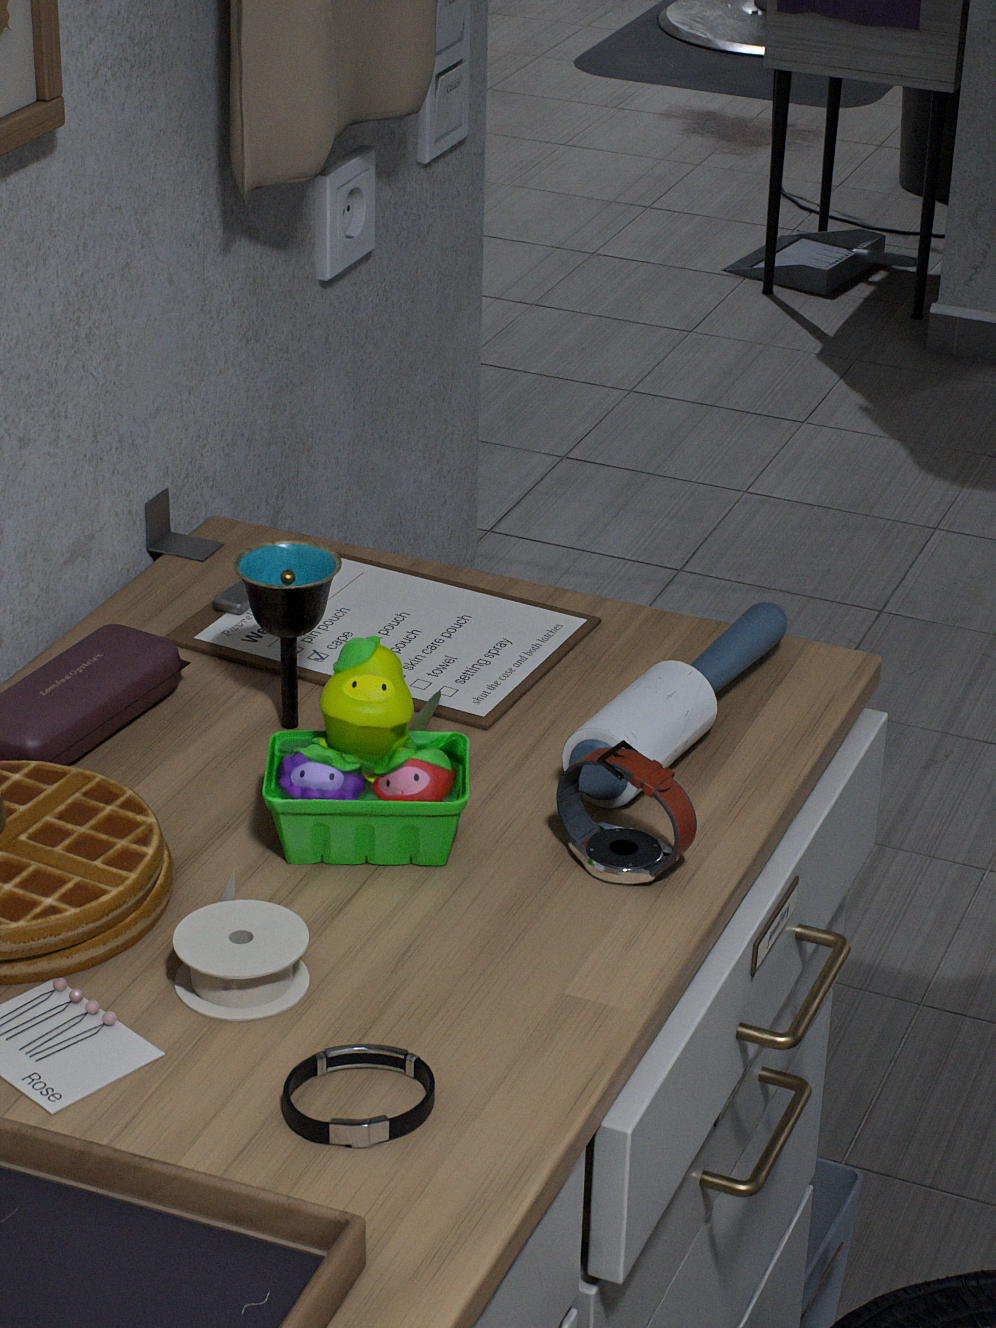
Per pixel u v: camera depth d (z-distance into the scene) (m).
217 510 1.941
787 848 1.577
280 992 1.386
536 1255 1.294
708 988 1.450
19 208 1.611
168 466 1.857
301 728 1.638
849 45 4.602
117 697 1.608
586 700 1.677
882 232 5.204
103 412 1.757
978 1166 2.702
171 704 1.661
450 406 2.318
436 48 2.113
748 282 4.941
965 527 4.031
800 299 4.869
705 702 1.604
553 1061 1.348
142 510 1.835
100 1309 1.172
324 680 1.684
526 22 6.499
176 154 1.777
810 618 3.756
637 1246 1.401
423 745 1.533
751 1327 1.812
